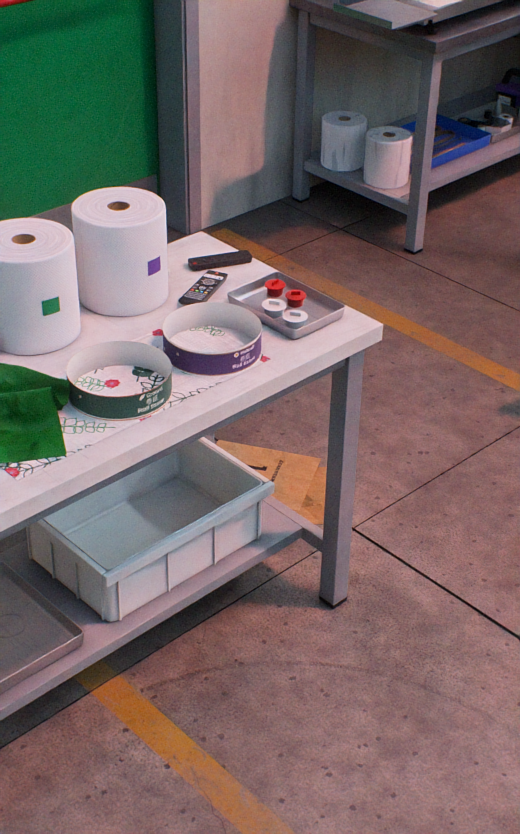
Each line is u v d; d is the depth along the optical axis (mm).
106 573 2769
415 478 3633
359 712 2906
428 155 4578
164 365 2548
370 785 2740
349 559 3134
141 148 4756
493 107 5489
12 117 4311
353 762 2790
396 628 3131
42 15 4228
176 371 2585
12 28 4171
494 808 2701
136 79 4605
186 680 2977
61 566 2942
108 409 2418
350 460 2946
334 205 5127
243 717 2888
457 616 3170
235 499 2990
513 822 2673
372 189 4826
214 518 2936
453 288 4569
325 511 3048
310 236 4896
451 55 4443
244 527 3062
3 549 3351
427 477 3638
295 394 3983
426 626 3139
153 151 4802
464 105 5549
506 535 3432
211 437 3367
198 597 2978
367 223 4996
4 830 2637
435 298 4507
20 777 2746
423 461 3702
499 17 4526
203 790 2721
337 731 2859
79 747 2813
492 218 5047
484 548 3386
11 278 2527
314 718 2889
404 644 3086
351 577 3281
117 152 4684
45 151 4461
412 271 4672
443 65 5534
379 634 3112
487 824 2667
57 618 2863
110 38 4452
